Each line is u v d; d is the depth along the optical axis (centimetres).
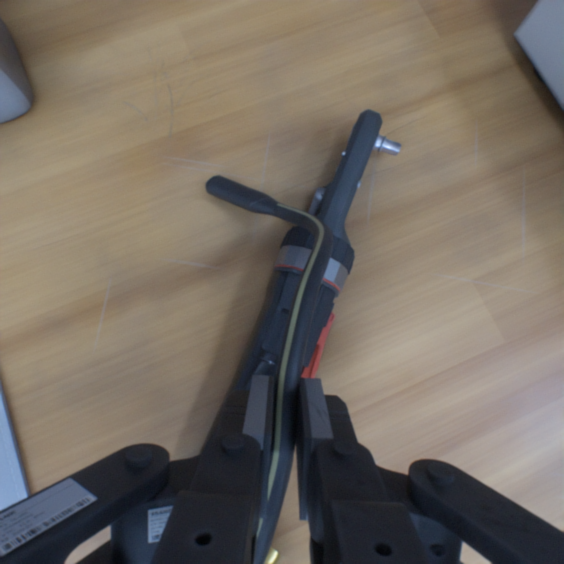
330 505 6.8
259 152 25.1
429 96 26.3
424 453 21.5
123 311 22.7
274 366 19.0
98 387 21.8
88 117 25.2
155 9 27.1
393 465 21.3
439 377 22.4
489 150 25.6
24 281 22.9
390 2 27.8
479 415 22.0
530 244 24.3
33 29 26.5
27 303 22.6
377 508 6.6
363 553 5.8
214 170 24.7
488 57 27.1
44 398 21.6
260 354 19.3
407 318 23.1
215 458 8.5
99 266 23.2
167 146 25.0
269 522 12.2
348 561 5.6
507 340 23.0
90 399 21.6
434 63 26.9
